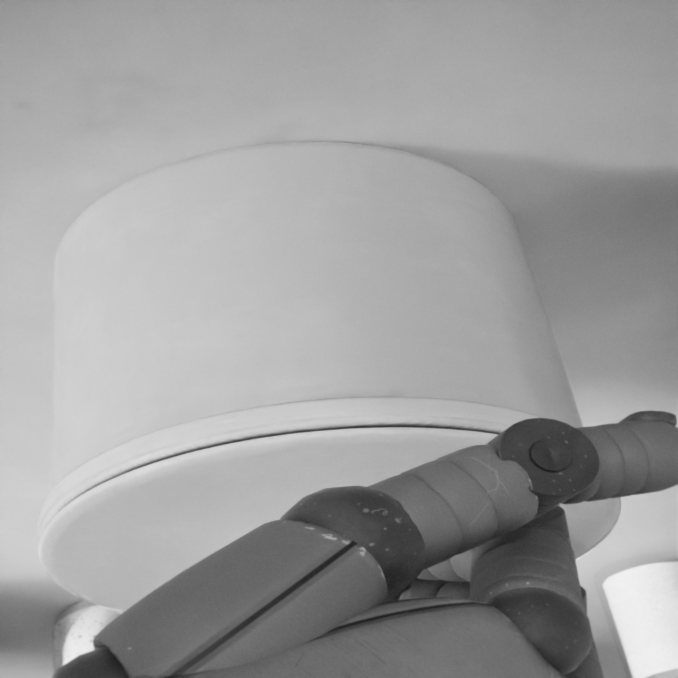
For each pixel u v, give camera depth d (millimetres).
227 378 281
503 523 208
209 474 273
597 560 561
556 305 392
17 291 363
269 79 302
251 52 295
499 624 188
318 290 292
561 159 336
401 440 269
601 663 679
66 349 316
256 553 190
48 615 559
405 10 288
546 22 295
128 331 299
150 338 295
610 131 328
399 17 290
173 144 318
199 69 298
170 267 303
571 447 215
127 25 285
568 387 315
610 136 330
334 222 304
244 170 314
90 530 290
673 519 532
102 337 304
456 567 234
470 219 321
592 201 351
